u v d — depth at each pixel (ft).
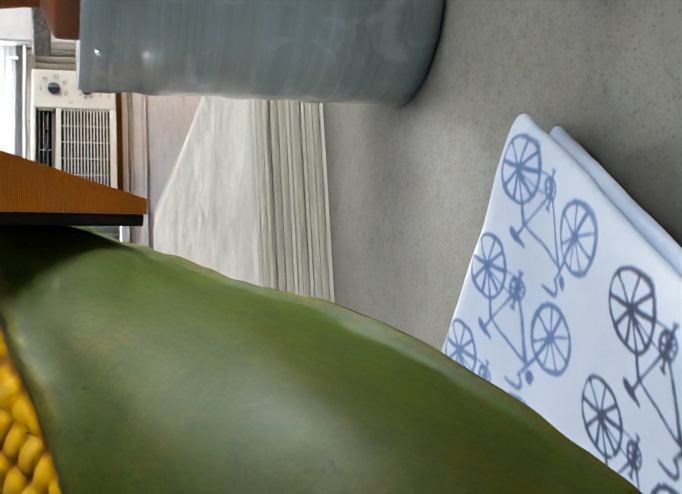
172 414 0.381
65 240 0.483
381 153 1.324
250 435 0.369
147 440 0.377
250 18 1.055
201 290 0.460
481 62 1.017
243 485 0.357
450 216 1.096
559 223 0.759
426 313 1.166
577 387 0.744
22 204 0.445
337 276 1.527
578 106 0.830
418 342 0.425
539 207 0.790
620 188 0.740
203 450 0.368
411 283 1.215
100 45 1.037
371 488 0.347
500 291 0.844
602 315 0.695
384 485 0.347
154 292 0.449
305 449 0.360
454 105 1.085
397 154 1.263
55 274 0.457
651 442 0.642
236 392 0.384
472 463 0.357
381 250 1.324
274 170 1.559
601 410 0.708
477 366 0.884
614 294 0.675
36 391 0.404
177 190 2.563
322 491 0.349
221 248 1.906
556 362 0.777
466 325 0.901
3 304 0.441
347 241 1.476
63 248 0.476
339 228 1.517
